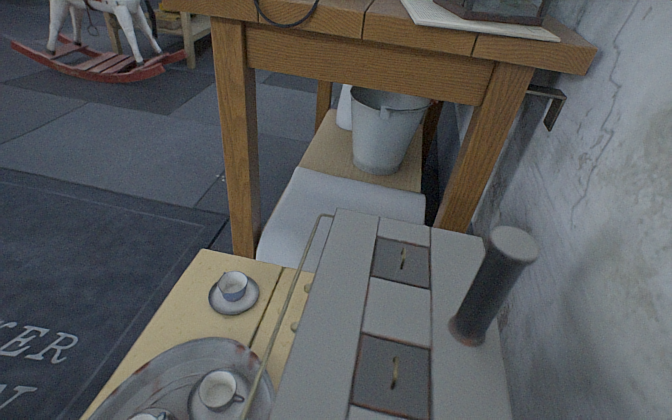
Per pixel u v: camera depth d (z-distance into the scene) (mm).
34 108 1907
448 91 652
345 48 644
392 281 374
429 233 435
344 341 313
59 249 1188
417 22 494
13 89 2047
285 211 1084
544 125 684
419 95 666
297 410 266
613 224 432
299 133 1979
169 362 435
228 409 402
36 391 861
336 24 553
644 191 394
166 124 1909
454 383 294
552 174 613
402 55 632
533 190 675
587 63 515
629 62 467
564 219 546
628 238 403
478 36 525
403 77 653
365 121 1178
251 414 404
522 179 737
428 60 628
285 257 964
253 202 900
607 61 515
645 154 404
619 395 376
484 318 301
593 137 511
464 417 274
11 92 2017
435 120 1626
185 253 1230
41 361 911
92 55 2471
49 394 857
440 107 1588
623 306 389
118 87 2210
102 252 1197
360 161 1303
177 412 398
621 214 422
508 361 630
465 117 1417
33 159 1559
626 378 371
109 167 1567
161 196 1451
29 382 875
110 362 921
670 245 351
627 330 378
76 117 1877
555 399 474
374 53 639
